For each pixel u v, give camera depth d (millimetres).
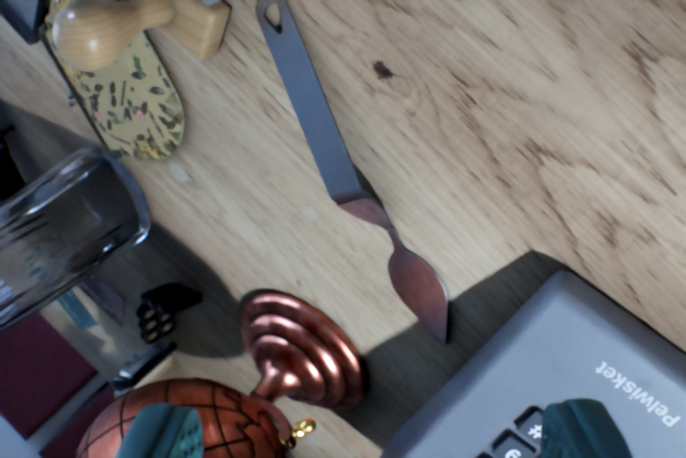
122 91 346
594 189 231
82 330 634
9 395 1880
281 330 378
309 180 316
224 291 424
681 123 198
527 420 268
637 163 215
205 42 278
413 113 258
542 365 259
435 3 224
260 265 382
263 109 305
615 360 243
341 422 438
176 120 338
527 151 238
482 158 252
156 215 418
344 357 372
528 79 221
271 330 383
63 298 612
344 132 285
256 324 393
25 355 1954
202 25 272
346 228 320
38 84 411
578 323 245
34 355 1965
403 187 284
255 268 387
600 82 206
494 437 283
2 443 1851
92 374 2015
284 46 268
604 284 252
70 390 1961
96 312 583
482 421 283
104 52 244
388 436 414
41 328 2012
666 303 239
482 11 216
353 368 375
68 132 423
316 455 492
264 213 351
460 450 294
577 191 235
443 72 239
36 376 1938
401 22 236
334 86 273
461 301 304
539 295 254
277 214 345
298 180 320
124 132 368
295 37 262
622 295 250
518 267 273
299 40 261
